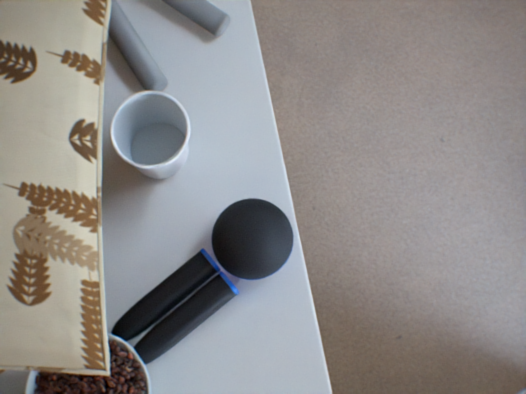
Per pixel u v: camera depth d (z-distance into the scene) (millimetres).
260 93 1012
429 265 1723
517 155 1756
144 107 957
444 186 1747
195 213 991
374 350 1698
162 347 941
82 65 820
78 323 788
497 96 1775
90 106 827
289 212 990
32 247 784
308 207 1743
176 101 923
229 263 929
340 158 1758
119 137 947
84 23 831
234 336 969
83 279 794
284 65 1789
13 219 786
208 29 1007
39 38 813
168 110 961
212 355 966
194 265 956
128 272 981
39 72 806
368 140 1763
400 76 1784
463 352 1696
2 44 809
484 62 1787
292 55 1792
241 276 937
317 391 959
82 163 812
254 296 976
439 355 1695
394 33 1798
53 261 785
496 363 1692
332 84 1782
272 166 998
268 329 970
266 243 919
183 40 1023
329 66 1788
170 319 945
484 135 1763
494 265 1722
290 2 1810
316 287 1718
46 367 800
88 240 806
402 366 1693
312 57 1791
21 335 782
